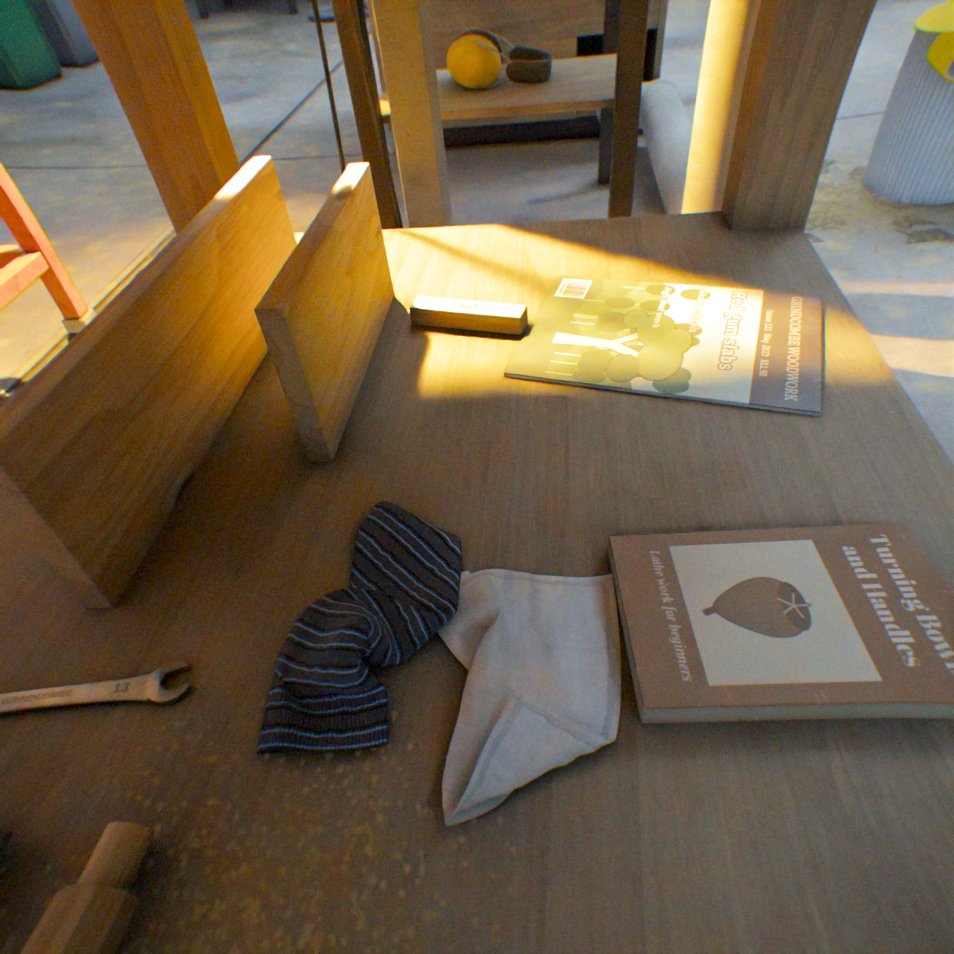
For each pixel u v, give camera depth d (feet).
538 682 1.301
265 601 1.559
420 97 3.061
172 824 1.209
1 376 3.829
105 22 2.502
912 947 1.010
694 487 1.707
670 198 3.892
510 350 2.268
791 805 1.140
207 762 1.287
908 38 7.006
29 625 1.573
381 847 1.147
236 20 12.441
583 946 1.022
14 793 1.285
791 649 1.284
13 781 1.302
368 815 1.187
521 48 4.158
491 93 3.985
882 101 5.878
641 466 1.783
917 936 1.018
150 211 5.613
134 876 1.111
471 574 1.539
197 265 1.945
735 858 1.089
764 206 2.698
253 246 2.296
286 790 1.233
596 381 2.061
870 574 1.395
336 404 1.944
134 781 1.274
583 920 1.045
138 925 1.105
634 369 2.089
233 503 1.819
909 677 1.225
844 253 4.008
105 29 2.515
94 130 7.589
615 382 2.047
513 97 3.878
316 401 1.786
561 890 1.077
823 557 1.437
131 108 2.677
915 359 3.194
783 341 2.124
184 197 2.898
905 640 1.279
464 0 5.327
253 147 6.715
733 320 2.242
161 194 2.900
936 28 4.023
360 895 1.098
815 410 1.863
